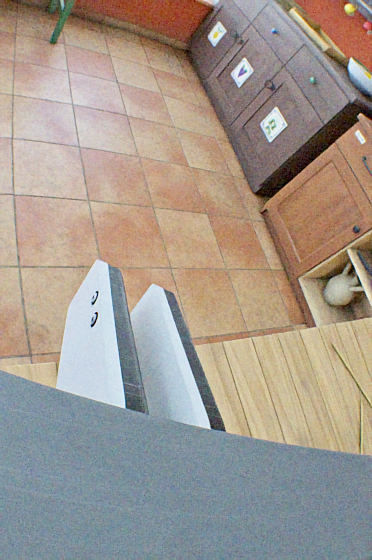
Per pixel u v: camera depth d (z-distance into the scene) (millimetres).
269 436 390
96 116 1873
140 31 2583
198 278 1723
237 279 1861
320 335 519
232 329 1691
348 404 486
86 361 78
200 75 2715
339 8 2061
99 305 85
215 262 1832
